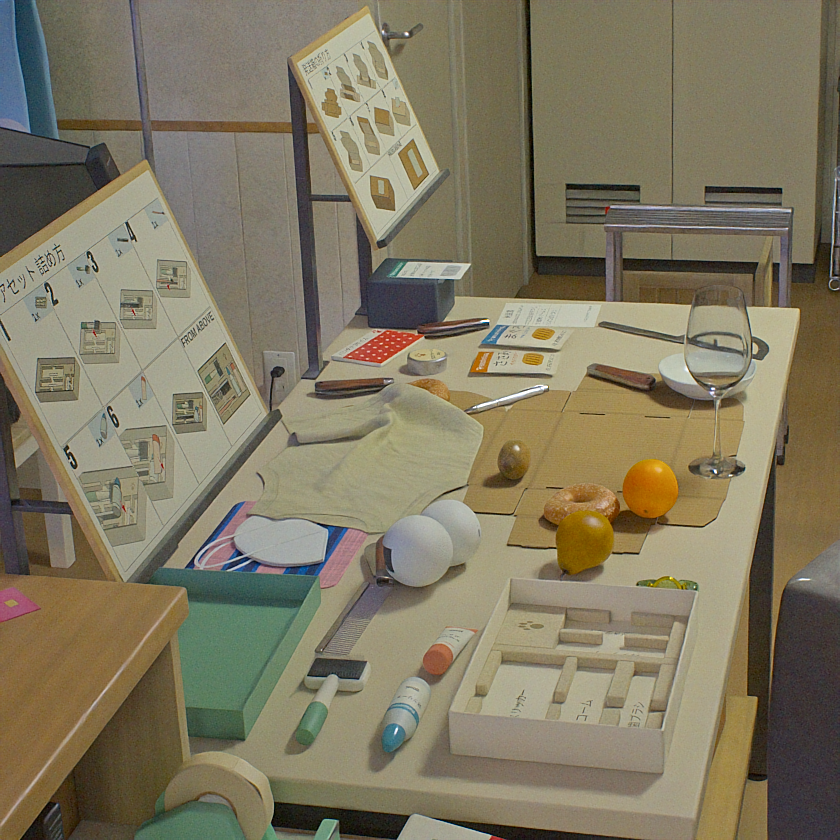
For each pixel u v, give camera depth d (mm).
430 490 2359
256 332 4168
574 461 2427
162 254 2060
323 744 1836
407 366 2781
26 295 1791
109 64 4023
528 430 2528
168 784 1694
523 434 2517
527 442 2491
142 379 1938
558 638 1986
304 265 2713
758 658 3106
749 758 3008
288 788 1787
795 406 4703
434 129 4527
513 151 5432
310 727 1831
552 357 2764
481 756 1801
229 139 4018
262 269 4109
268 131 3988
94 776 1784
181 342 2037
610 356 2780
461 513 2145
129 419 1890
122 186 2027
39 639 1632
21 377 1741
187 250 2117
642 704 1865
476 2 4888
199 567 2198
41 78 3888
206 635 2044
